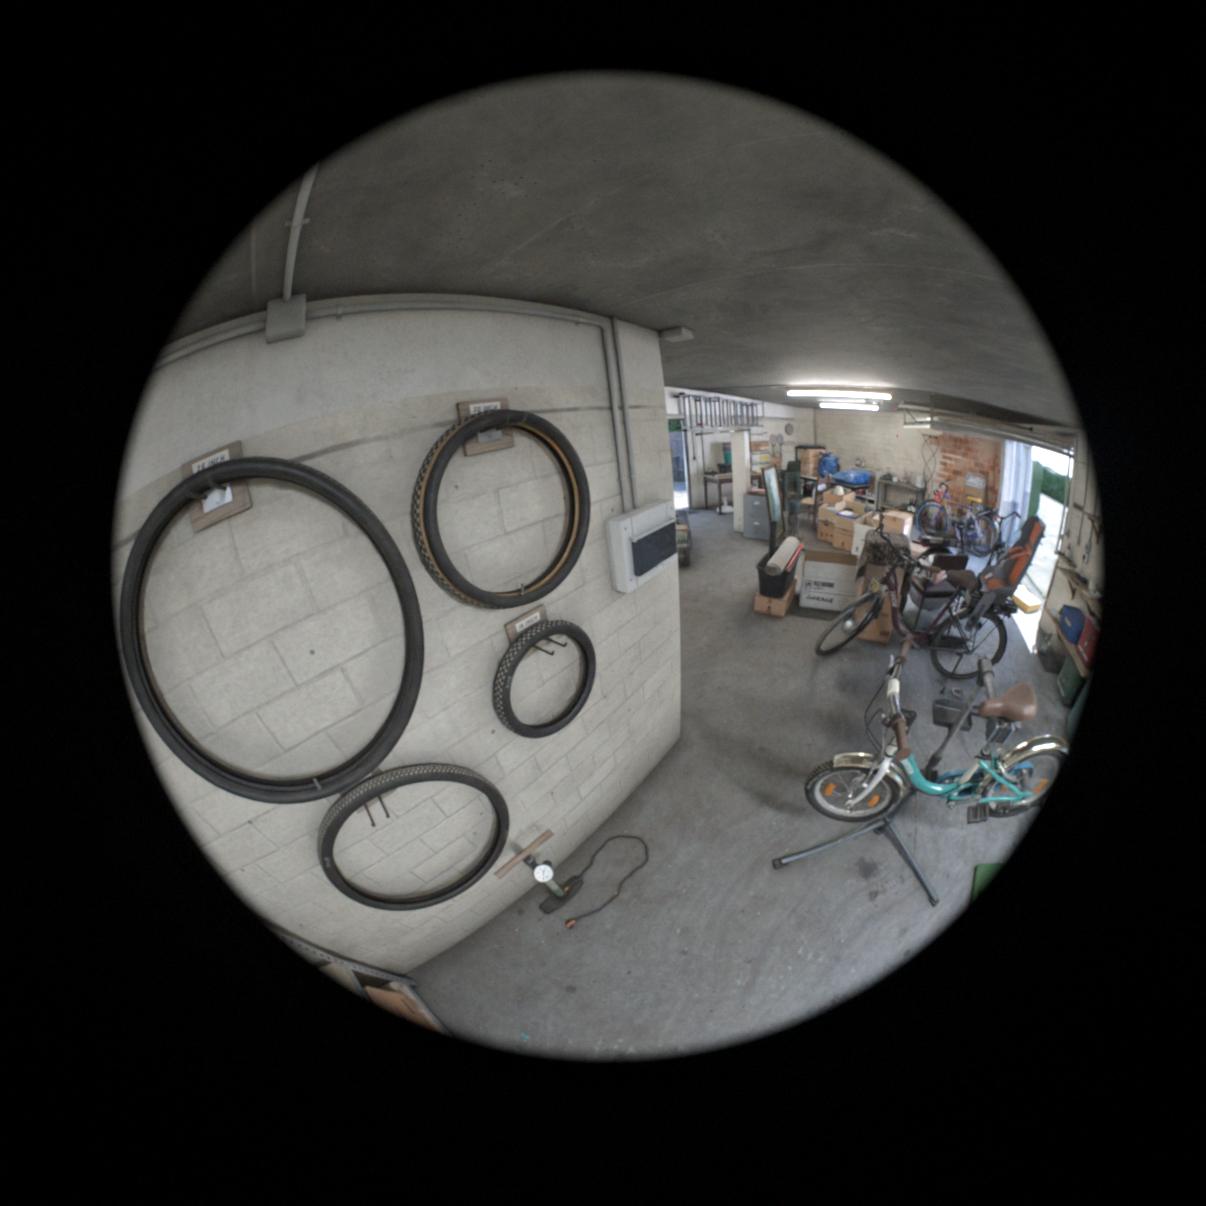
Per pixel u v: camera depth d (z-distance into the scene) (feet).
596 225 1.398
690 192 1.044
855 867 3.019
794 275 1.954
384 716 2.165
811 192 0.818
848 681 7.054
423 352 1.966
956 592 5.125
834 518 14.854
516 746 3.278
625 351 3.574
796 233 1.293
